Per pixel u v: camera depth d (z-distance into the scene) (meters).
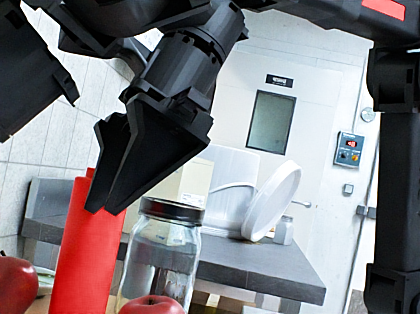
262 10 0.497
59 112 1.173
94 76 1.346
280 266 1.158
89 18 0.243
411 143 0.567
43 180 1.090
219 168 1.519
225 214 1.516
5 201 1.001
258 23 4.095
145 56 0.420
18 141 1.005
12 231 1.057
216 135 3.764
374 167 3.907
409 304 0.583
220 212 1.512
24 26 0.223
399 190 0.583
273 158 3.738
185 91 0.355
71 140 1.284
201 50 0.423
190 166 1.112
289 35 4.066
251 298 3.722
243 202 1.546
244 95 3.760
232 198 1.523
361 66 3.987
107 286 0.495
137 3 0.232
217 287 3.738
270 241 1.687
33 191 1.070
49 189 1.132
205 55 0.413
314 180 3.718
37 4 0.207
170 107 0.349
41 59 0.228
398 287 0.583
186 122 0.353
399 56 0.580
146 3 0.238
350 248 3.951
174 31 0.417
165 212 0.541
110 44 0.276
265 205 1.416
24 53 0.224
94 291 0.482
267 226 1.616
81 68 1.247
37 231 1.066
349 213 3.961
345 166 3.976
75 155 1.331
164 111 0.347
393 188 0.590
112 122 0.454
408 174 0.572
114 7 0.227
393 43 0.578
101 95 1.432
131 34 0.267
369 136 3.964
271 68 3.753
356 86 3.987
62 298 0.478
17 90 0.228
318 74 3.733
